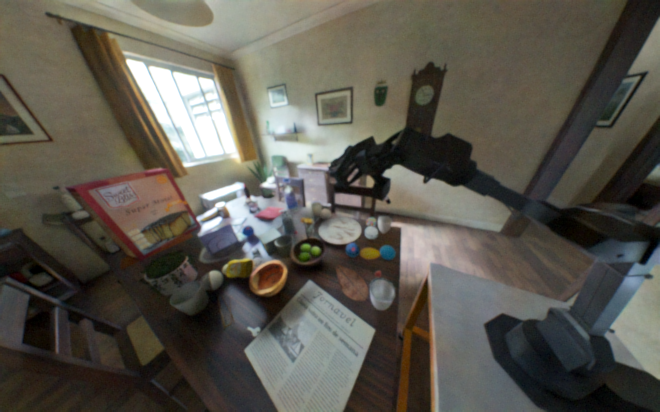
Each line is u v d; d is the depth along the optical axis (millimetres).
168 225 808
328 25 1680
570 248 1524
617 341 346
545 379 285
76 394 748
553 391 283
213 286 537
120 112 1465
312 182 2376
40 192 1171
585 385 247
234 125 2558
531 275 1288
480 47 1283
